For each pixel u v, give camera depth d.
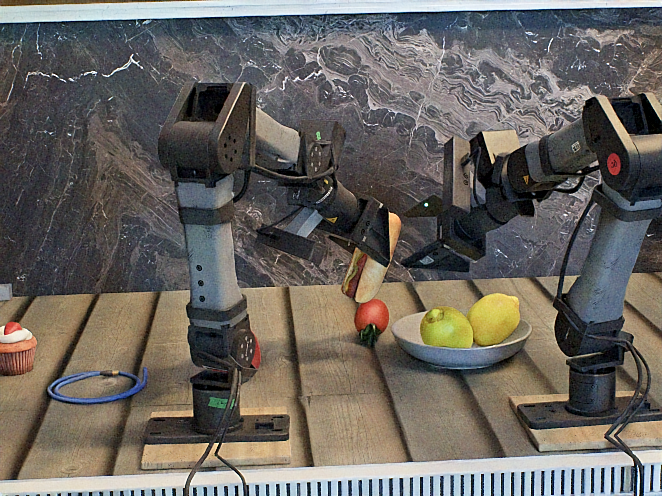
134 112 2.363
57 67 2.336
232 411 1.524
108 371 1.906
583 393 1.633
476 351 1.865
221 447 1.583
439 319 1.876
